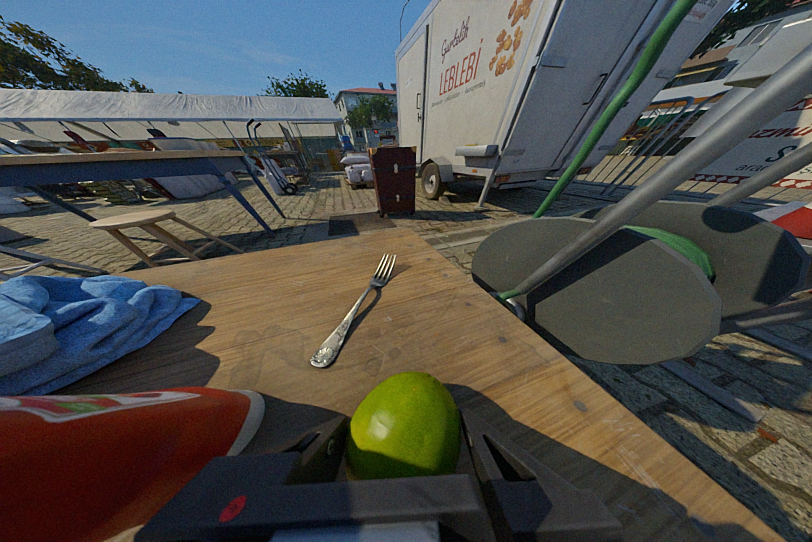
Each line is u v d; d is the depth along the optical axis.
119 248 1.426
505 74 1.151
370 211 2.055
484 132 1.441
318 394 0.124
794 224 0.328
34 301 0.138
